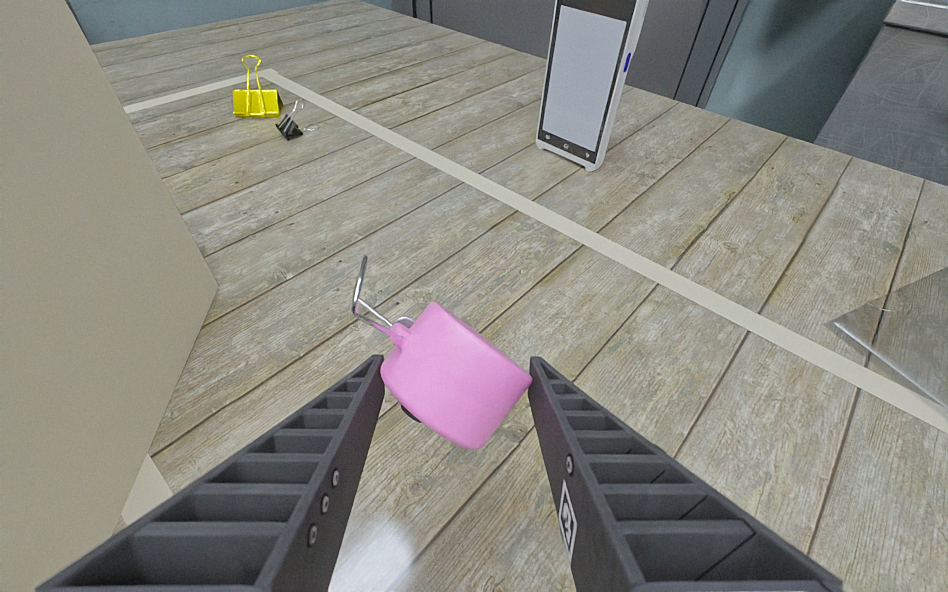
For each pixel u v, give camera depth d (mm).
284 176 446
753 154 517
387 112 560
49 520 181
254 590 62
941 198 464
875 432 270
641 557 76
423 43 755
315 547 82
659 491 86
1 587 160
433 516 227
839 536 227
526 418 268
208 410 263
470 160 483
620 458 96
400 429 260
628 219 416
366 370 145
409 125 536
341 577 207
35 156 183
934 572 217
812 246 398
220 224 388
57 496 186
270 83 610
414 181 449
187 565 74
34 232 181
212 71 633
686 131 554
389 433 258
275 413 264
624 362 300
